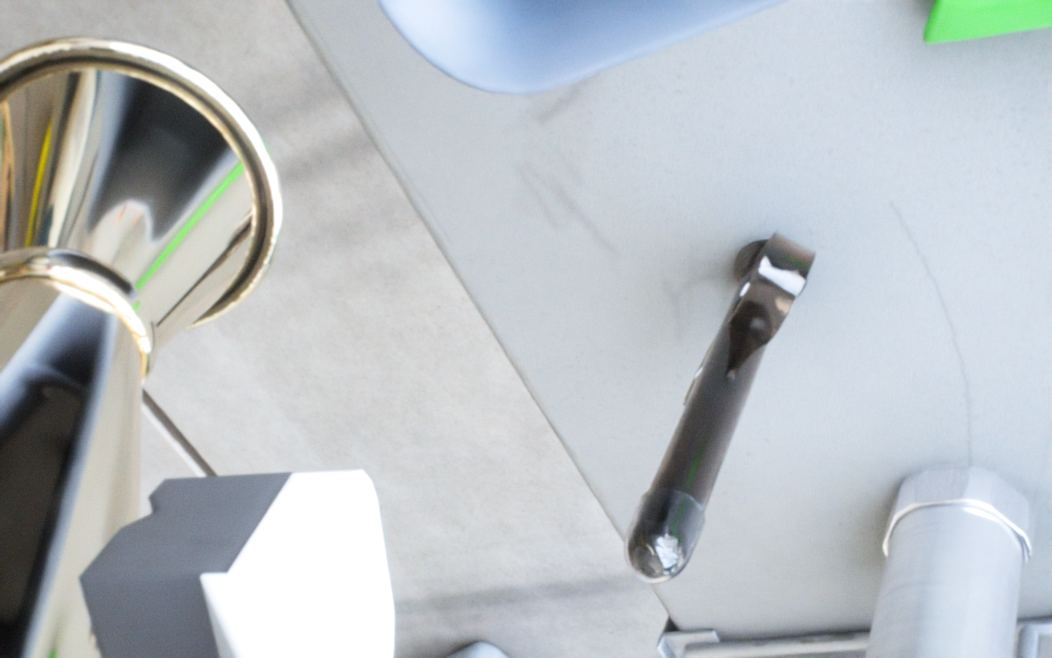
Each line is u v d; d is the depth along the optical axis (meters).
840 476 0.506
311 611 0.064
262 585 0.067
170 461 1.988
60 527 0.095
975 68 0.369
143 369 0.140
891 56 0.375
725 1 0.239
